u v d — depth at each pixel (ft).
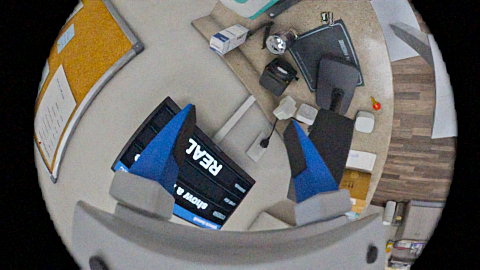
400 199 3.576
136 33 0.777
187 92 1.225
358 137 1.291
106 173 0.735
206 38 1.227
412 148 2.070
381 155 1.126
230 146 1.546
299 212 0.171
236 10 0.513
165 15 0.916
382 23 0.985
